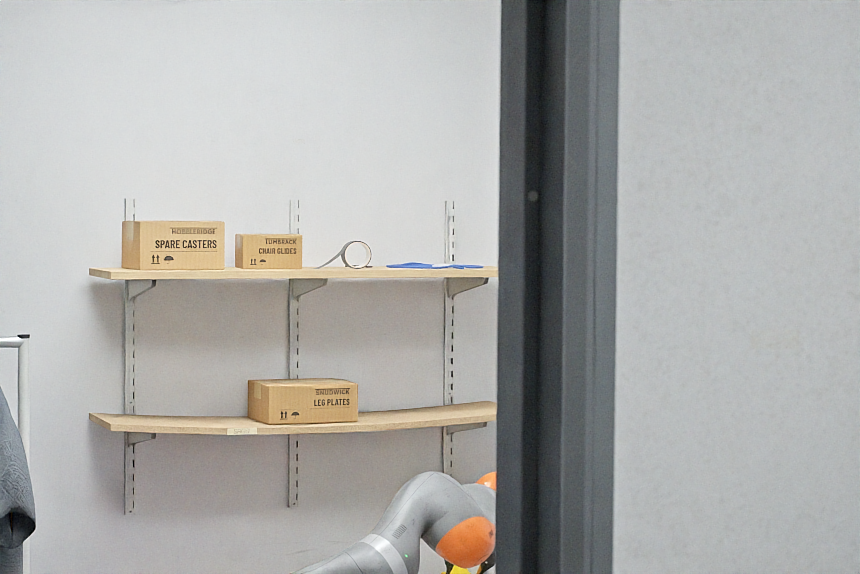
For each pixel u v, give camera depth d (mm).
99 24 4687
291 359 4874
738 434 1798
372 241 4950
